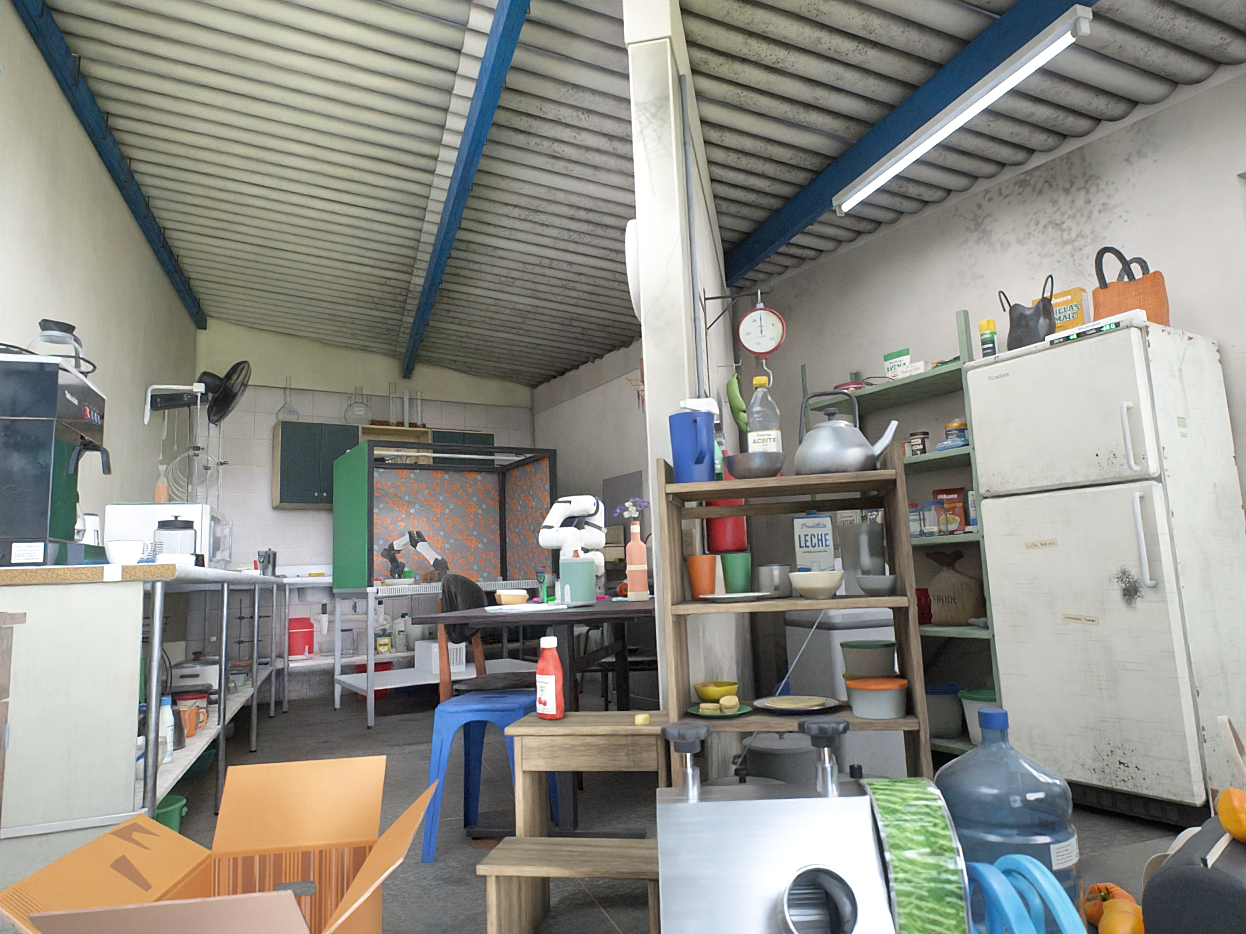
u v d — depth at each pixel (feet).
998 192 11.277
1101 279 8.899
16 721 5.856
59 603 6.054
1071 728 8.152
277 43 9.464
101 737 6.019
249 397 19.867
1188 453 8.014
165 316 16.032
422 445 16.319
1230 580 8.113
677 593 6.092
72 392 7.064
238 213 13.928
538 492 18.618
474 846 8.109
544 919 6.301
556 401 22.736
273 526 19.739
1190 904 4.798
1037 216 10.772
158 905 3.261
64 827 5.849
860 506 6.369
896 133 9.852
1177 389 8.088
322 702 18.778
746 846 3.918
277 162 12.140
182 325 17.714
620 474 19.684
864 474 5.581
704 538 7.227
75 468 7.171
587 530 10.665
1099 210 10.075
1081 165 10.291
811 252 14.110
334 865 5.076
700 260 9.186
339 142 11.539
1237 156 8.826
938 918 3.676
